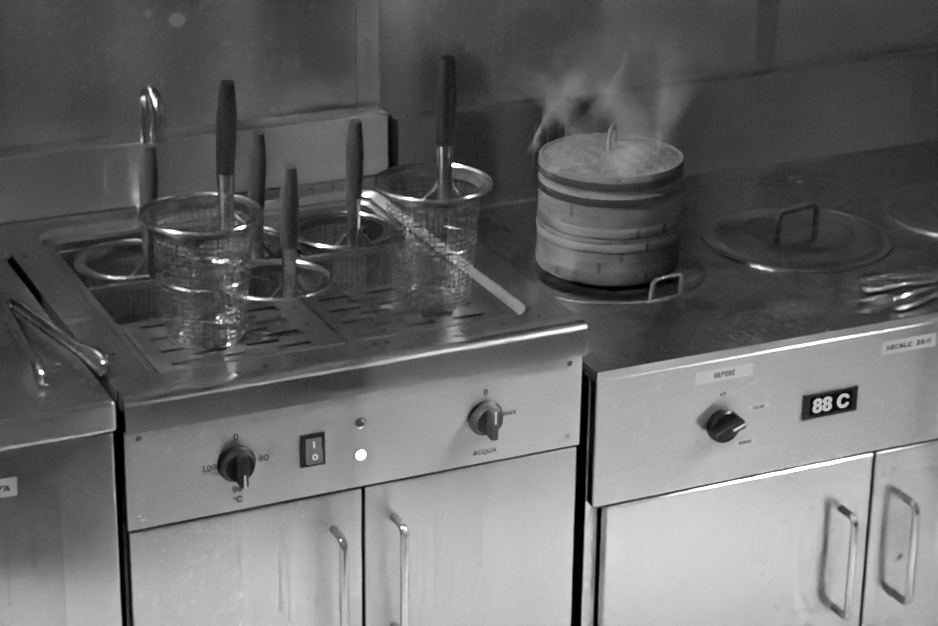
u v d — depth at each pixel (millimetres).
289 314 2867
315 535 2798
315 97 3370
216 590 2764
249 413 2680
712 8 3618
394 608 2889
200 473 2694
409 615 2904
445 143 2752
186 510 2704
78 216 3204
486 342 2792
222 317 2835
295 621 2831
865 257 3299
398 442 2800
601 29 3542
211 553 2742
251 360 2716
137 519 2679
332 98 3383
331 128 3333
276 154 3309
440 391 2800
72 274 3019
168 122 3283
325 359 2722
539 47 3506
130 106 3250
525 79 3515
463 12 3427
